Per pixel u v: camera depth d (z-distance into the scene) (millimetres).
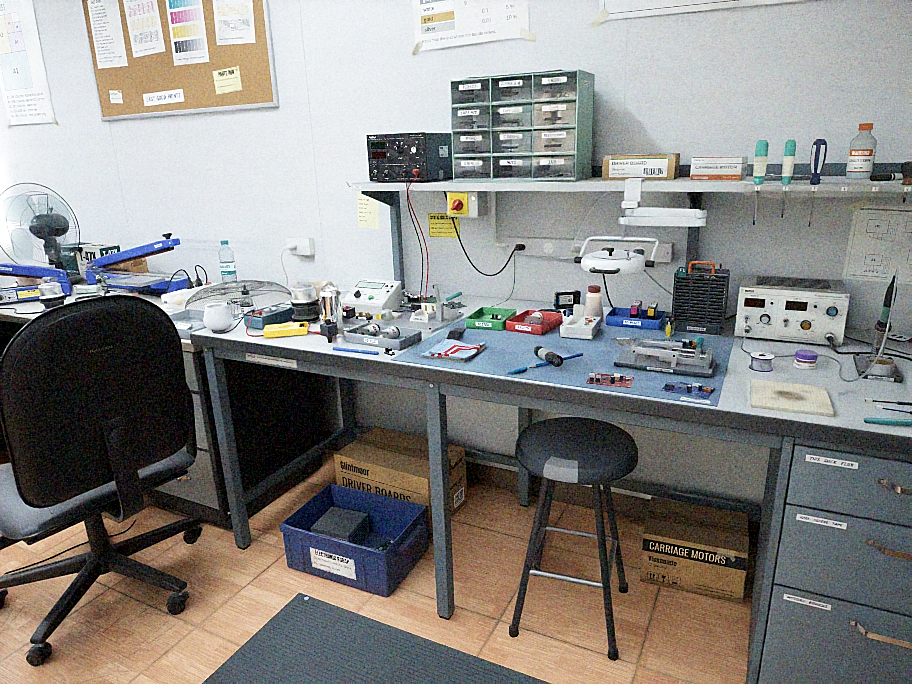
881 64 1592
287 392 2457
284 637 1772
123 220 3101
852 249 1738
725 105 1779
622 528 2227
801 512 1268
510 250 2163
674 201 1916
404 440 2422
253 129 2570
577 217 2066
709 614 1807
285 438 2475
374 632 1782
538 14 1938
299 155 2502
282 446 2465
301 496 2504
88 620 1861
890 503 1186
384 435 2470
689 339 1704
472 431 2506
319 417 2656
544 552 2112
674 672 1613
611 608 1644
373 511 2211
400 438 2440
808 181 1530
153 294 2729
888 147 1635
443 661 1672
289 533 2014
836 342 1596
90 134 3032
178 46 2608
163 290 2709
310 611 1871
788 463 1253
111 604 1926
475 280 2305
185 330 2027
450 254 2321
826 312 1585
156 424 1735
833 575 1274
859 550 1237
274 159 2565
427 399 1618
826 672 1340
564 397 1410
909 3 1532
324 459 2799
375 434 2481
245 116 2569
